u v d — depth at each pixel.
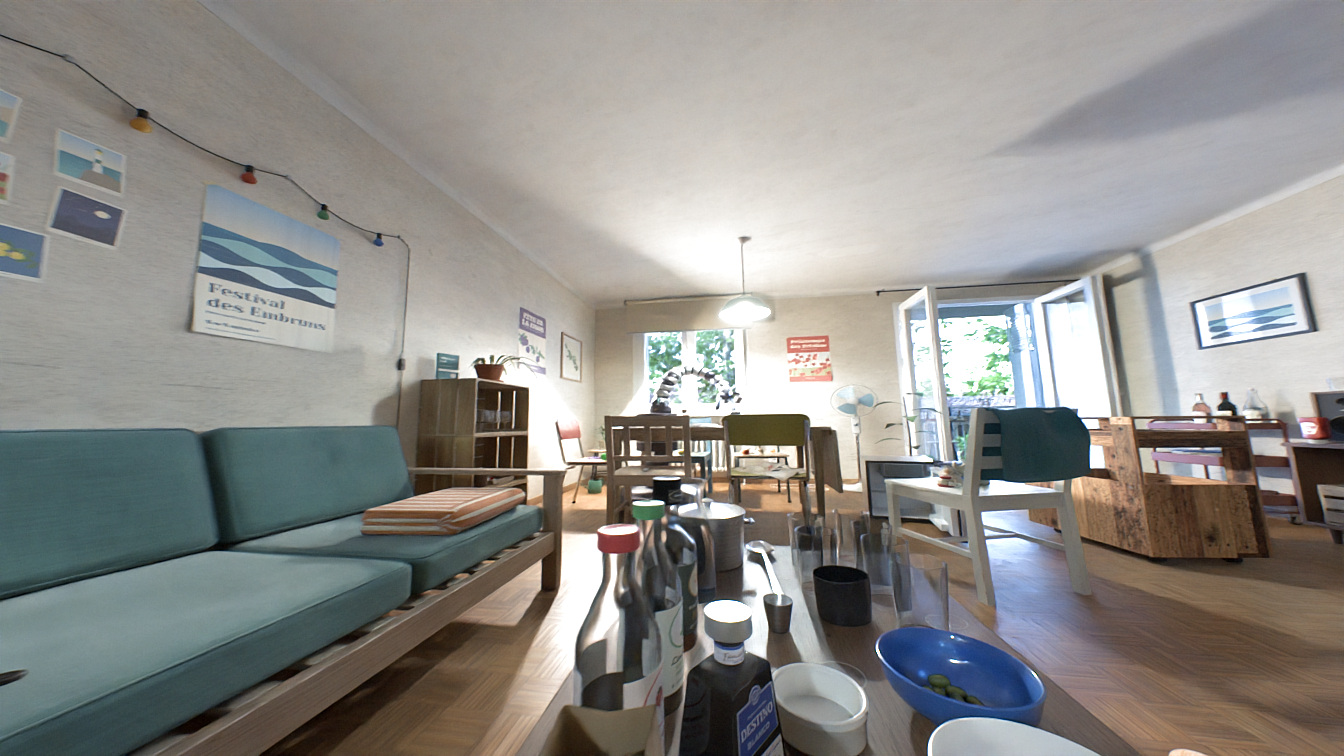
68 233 0.933
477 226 2.431
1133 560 1.694
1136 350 3.178
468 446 1.865
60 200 0.924
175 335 1.105
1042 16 1.294
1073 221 2.644
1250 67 1.490
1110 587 1.427
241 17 1.265
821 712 0.401
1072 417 1.368
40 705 0.431
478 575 1.053
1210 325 2.670
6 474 0.731
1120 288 3.290
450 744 0.755
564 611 1.283
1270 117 1.741
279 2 1.230
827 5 1.254
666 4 1.246
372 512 1.074
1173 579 1.492
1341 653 1.017
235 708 0.565
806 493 1.838
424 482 1.880
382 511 1.070
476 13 1.268
